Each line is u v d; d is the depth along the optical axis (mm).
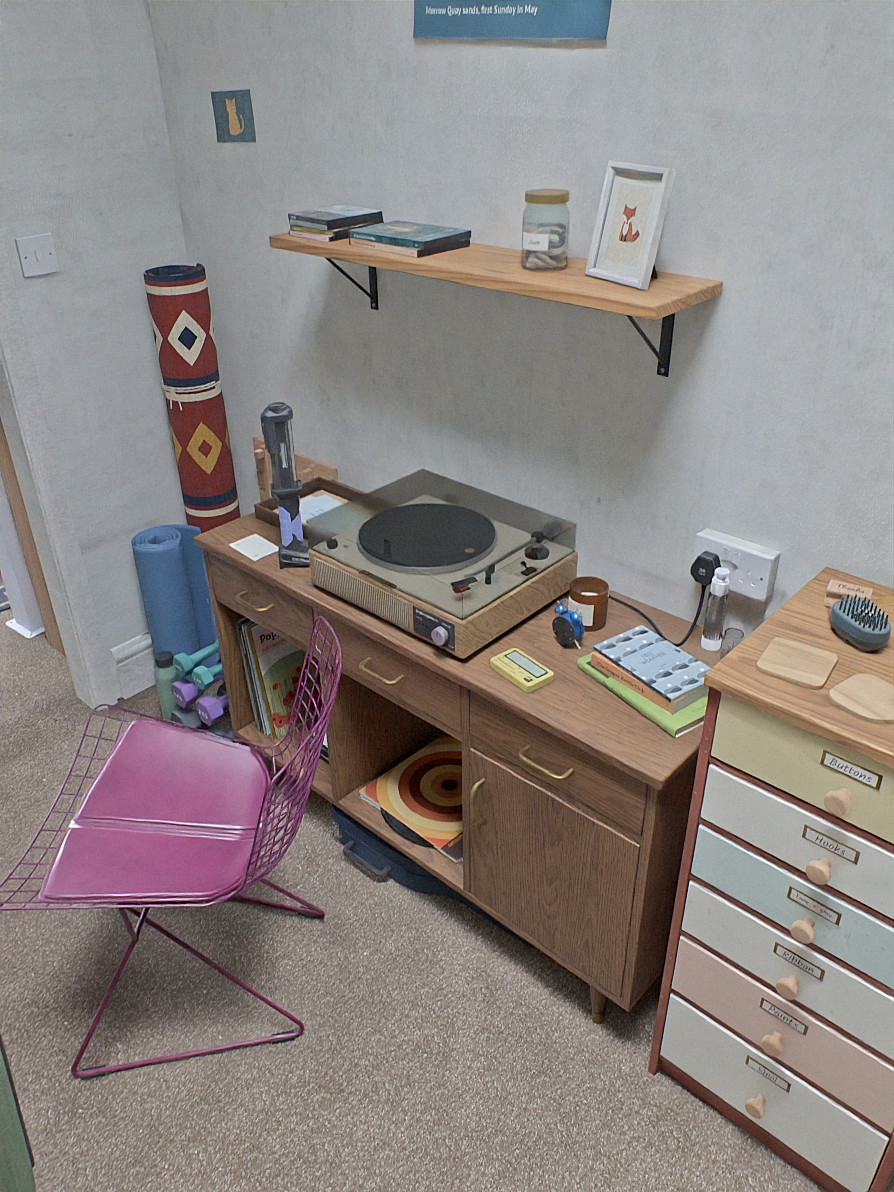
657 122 1457
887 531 1463
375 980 1935
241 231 2259
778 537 1597
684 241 1504
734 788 1334
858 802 1200
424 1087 1737
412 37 1705
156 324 2333
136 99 2219
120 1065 1772
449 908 2090
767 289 1443
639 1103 1704
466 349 1914
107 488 2514
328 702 1654
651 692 1510
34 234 2152
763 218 1405
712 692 1292
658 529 1762
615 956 1656
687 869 1466
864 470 1450
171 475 2650
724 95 1373
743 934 1437
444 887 2101
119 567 2626
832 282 1373
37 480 2351
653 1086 1731
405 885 2138
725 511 1648
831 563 1549
